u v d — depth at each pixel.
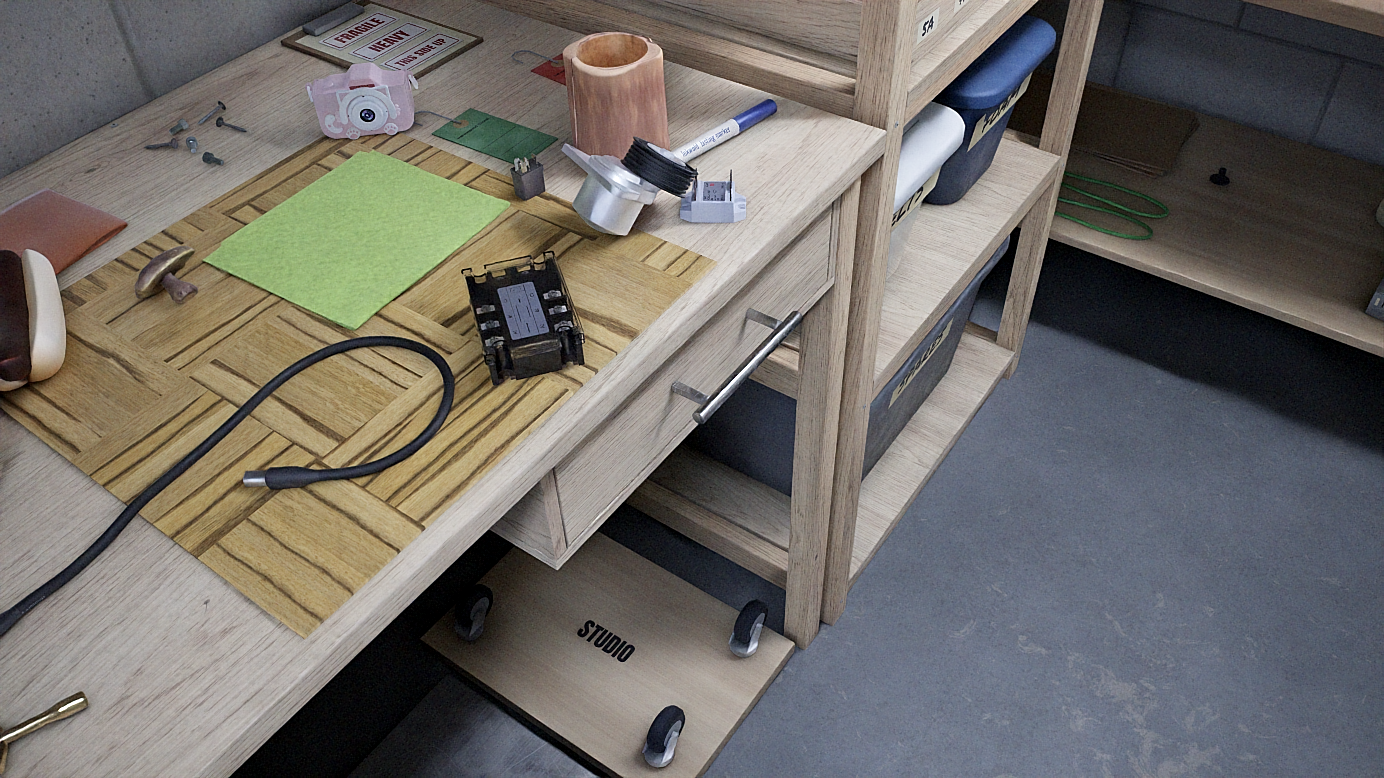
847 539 1.469
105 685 0.593
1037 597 1.623
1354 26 1.359
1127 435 1.856
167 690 0.591
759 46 1.095
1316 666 1.524
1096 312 2.090
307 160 0.973
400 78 0.981
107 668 0.601
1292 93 2.067
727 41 1.106
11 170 0.983
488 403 0.744
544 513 0.797
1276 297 1.741
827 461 1.301
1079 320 2.074
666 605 1.594
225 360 0.781
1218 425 1.868
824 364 1.176
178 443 0.723
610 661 1.528
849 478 1.364
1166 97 2.221
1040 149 1.646
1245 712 1.476
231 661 0.604
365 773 1.398
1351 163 2.020
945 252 1.465
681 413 0.917
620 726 1.455
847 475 1.361
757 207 0.909
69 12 0.970
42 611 0.630
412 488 0.690
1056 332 2.050
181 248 0.809
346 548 0.656
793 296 1.018
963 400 1.827
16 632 0.619
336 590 0.634
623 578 1.630
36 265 0.797
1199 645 1.555
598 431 0.812
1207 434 1.853
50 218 0.907
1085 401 1.917
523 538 0.845
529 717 1.479
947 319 1.559
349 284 0.834
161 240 0.891
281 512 0.678
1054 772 1.423
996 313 2.094
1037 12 2.276
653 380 0.852
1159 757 1.433
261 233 0.886
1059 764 1.431
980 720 1.480
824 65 1.063
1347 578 1.631
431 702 1.472
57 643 0.614
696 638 1.552
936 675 1.532
